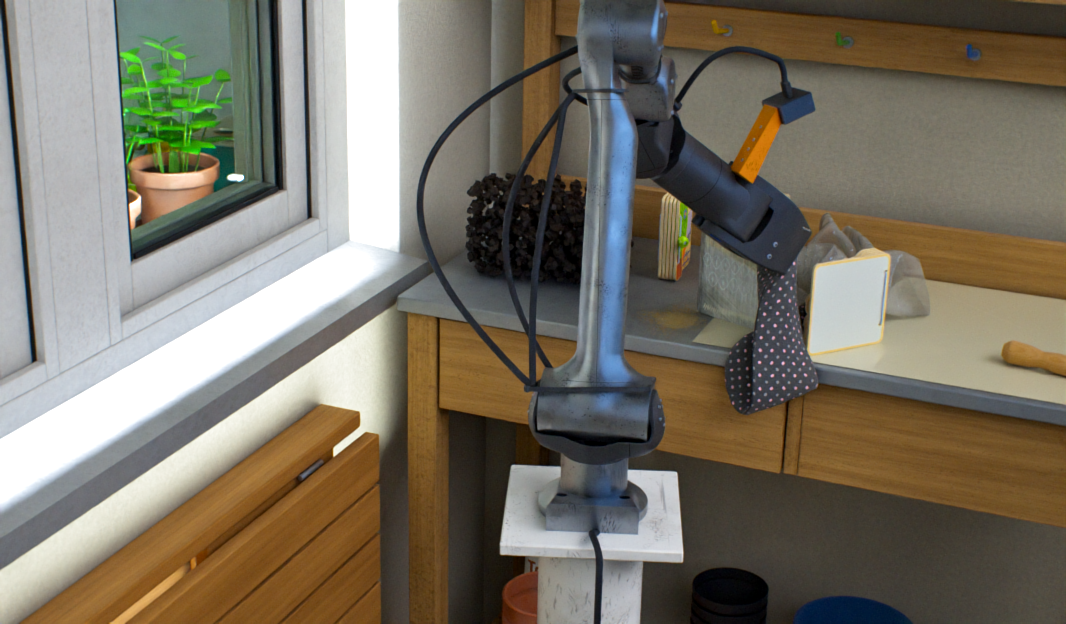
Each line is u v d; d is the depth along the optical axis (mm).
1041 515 1866
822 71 2216
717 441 1987
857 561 2423
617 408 1519
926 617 2408
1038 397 1823
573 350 2025
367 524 2052
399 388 2279
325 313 1991
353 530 2017
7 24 1549
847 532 2415
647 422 1516
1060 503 1853
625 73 1667
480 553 2663
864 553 2415
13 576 1546
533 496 1606
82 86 1648
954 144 2178
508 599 2318
